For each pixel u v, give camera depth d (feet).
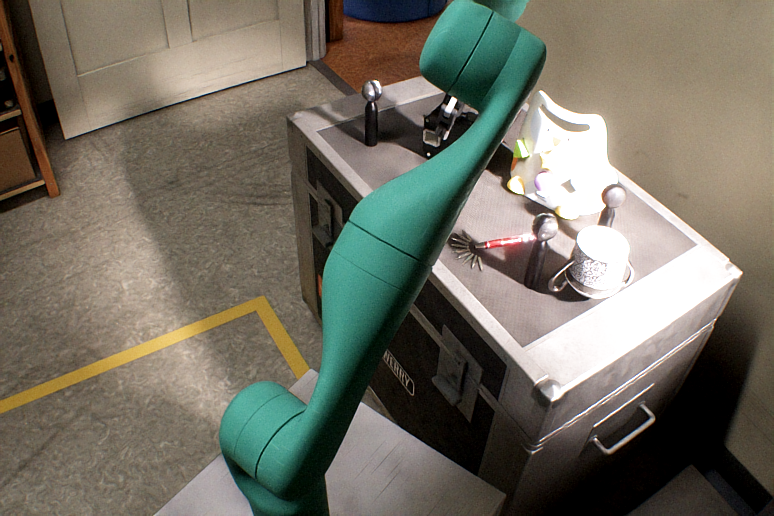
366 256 1.932
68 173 7.019
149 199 6.703
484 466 3.480
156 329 5.461
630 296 3.111
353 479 3.026
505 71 1.896
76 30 6.760
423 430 4.081
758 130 3.358
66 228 6.350
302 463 1.963
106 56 7.171
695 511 4.132
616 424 3.542
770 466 4.005
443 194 1.933
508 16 2.355
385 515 2.896
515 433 3.043
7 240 6.197
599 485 4.526
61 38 6.671
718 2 3.271
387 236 1.922
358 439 3.186
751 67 3.247
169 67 7.684
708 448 4.520
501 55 1.886
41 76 7.324
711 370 4.297
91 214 6.514
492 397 3.118
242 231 6.379
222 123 7.752
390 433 3.216
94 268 5.954
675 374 3.686
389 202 1.944
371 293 1.934
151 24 7.246
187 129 7.656
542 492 3.582
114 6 6.848
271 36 8.197
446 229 1.991
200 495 2.920
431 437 4.006
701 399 4.468
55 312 5.538
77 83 7.119
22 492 4.256
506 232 3.420
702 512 4.123
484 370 3.101
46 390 4.930
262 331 5.497
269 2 7.918
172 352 5.295
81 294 5.710
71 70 6.977
